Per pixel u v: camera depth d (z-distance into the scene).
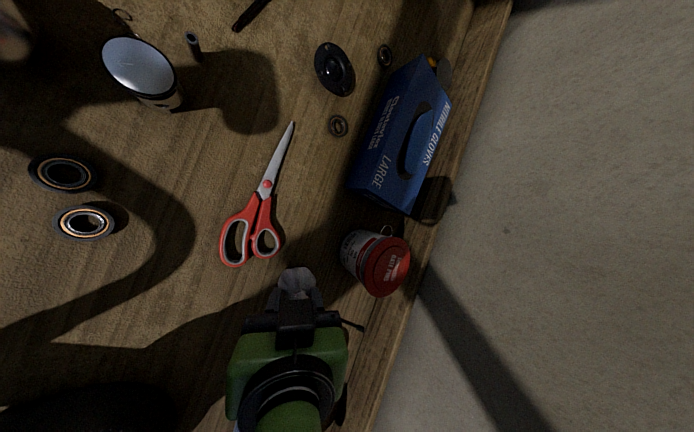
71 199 0.155
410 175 0.304
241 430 0.120
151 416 0.188
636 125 0.223
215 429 0.256
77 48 0.144
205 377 0.237
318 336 0.158
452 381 0.289
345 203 0.317
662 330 0.176
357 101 0.296
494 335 0.267
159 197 0.185
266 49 0.214
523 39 0.359
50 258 0.154
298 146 0.255
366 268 0.246
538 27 0.344
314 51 0.245
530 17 0.360
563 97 0.285
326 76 0.239
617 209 0.216
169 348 0.211
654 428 0.166
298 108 0.246
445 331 0.316
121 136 0.164
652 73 0.225
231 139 0.210
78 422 0.154
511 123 0.331
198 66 0.184
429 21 0.357
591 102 0.259
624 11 0.260
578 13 0.302
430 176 0.389
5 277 0.143
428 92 0.294
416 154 0.284
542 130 0.293
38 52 0.135
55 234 0.153
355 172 0.295
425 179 0.397
